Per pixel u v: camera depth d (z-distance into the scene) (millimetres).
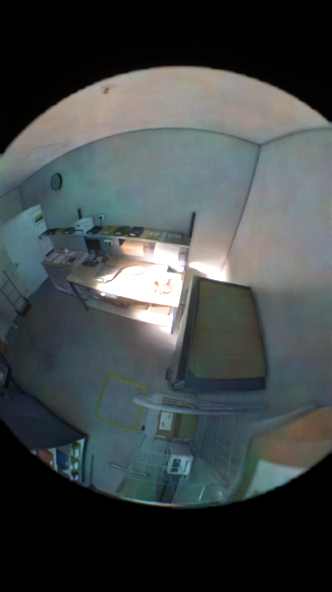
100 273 1729
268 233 780
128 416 1216
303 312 410
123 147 883
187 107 310
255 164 881
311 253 392
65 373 1390
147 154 971
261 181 837
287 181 490
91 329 2054
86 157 904
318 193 282
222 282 975
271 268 721
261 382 500
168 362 1899
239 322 718
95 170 1075
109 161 1006
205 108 299
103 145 819
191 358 576
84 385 1371
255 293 883
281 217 616
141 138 811
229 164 961
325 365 218
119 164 1050
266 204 795
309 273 403
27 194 1062
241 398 629
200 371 520
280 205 613
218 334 657
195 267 2039
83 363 1611
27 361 1180
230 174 1043
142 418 1235
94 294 2144
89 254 2087
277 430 136
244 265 1167
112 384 1510
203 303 787
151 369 1786
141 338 2117
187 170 1091
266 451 82
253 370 525
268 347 589
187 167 1065
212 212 1408
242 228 1321
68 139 406
